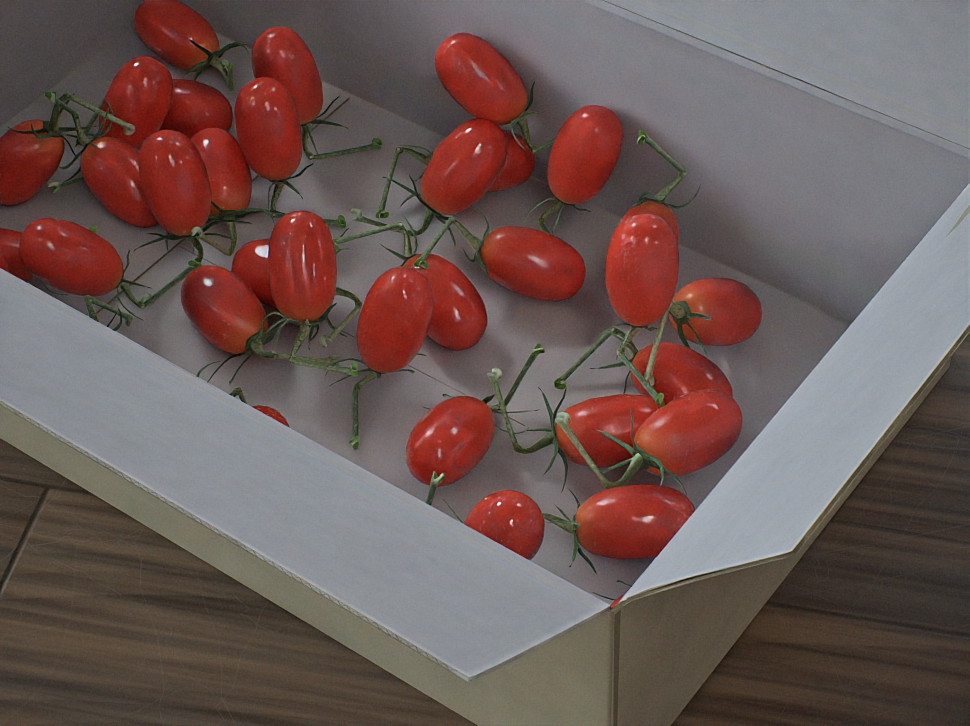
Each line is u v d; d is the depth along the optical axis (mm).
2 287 696
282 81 879
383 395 810
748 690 711
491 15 846
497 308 840
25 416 607
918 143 748
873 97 755
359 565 581
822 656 720
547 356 821
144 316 844
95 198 892
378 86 921
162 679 722
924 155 750
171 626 737
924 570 744
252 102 853
